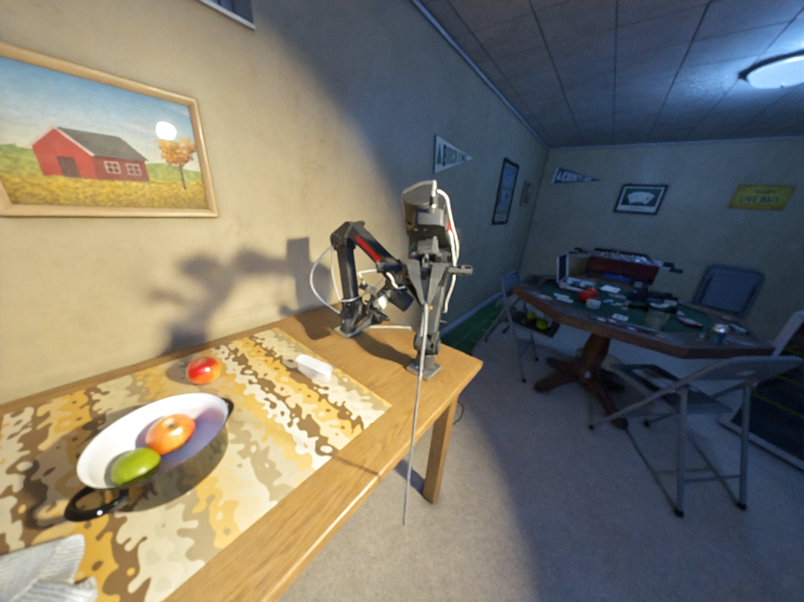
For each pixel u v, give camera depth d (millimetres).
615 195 3475
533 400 1831
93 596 331
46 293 631
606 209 3568
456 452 1397
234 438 561
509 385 1968
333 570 918
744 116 2205
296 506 449
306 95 973
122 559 369
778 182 2670
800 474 1433
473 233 2551
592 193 3619
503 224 3192
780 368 1101
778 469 1452
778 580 988
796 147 2557
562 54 1561
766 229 2787
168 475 412
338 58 1028
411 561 957
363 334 1038
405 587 891
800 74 1435
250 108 848
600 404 1846
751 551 1071
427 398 724
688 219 3120
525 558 992
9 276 584
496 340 2632
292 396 690
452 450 1406
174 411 546
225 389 695
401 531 1042
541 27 1349
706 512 1203
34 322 629
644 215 3349
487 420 1625
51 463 483
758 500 1276
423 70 1408
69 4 549
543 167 3901
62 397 628
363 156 1256
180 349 884
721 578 981
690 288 3253
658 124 2540
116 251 703
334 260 1295
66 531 393
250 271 992
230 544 394
